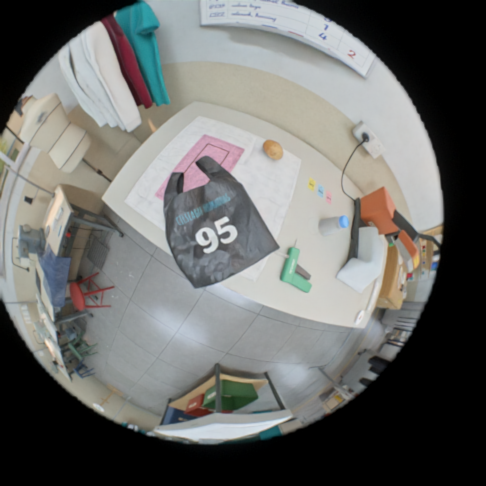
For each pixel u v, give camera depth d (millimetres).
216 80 388
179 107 640
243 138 452
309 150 454
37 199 370
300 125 411
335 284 310
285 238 359
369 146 207
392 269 250
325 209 383
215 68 323
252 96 406
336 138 335
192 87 465
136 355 804
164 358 833
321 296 304
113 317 943
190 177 402
